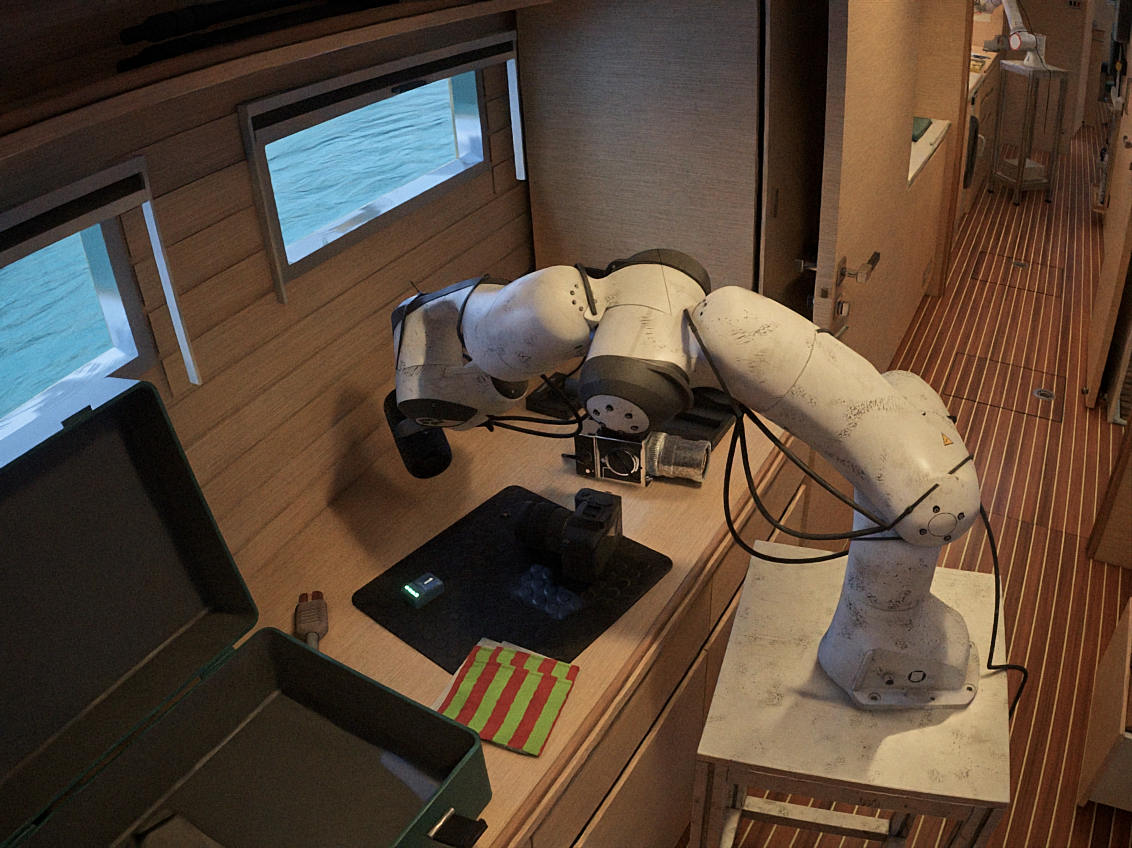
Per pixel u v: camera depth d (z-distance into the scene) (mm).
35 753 888
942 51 3408
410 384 1154
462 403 1176
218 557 1047
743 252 1672
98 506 964
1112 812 1640
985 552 2453
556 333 900
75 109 635
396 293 1563
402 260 1551
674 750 1445
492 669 1132
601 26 1576
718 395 1699
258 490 1314
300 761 1013
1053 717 1905
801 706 1043
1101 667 1880
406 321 1172
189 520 1041
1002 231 4782
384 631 1218
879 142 1723
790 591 1222
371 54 1347
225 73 756
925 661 1002
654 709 1276
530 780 992
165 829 891
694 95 1556
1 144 580
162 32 764
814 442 875
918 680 1023
